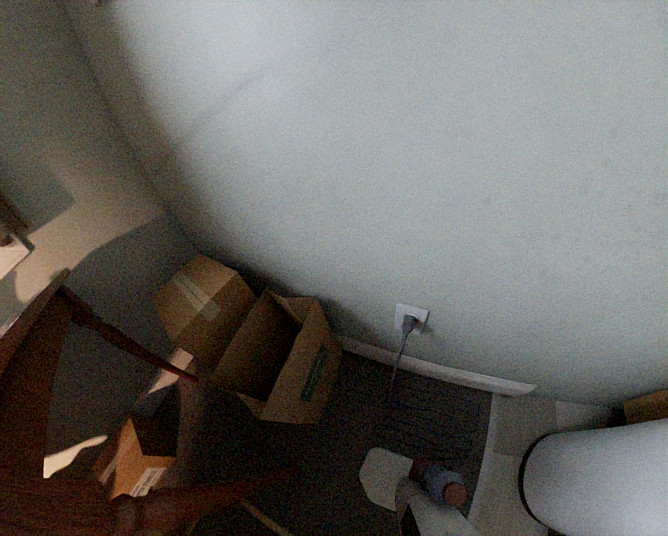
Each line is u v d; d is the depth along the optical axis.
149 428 0.468
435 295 0.313
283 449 0.488
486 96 0.100
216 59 0.148
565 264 0.151
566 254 0.144
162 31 0.111
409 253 0.277
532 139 0.102
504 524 0.179
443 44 0.084
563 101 0.065
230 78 0.168
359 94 0.148
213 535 0.245
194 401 0.639
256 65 0.148
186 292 0.468
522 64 0.065
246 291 0.522
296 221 0.338
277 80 0.159
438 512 0.135
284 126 0.207
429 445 0.423
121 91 0.225
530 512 0.166
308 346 0.438
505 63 0.072
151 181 0.522
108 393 0.416
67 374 0.282
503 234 0.181
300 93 0.166
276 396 0.317
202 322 0.411
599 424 0.226
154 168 0.439
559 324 0.205
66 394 0.263
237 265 0.651
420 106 0.134
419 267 0.286
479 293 0.260
